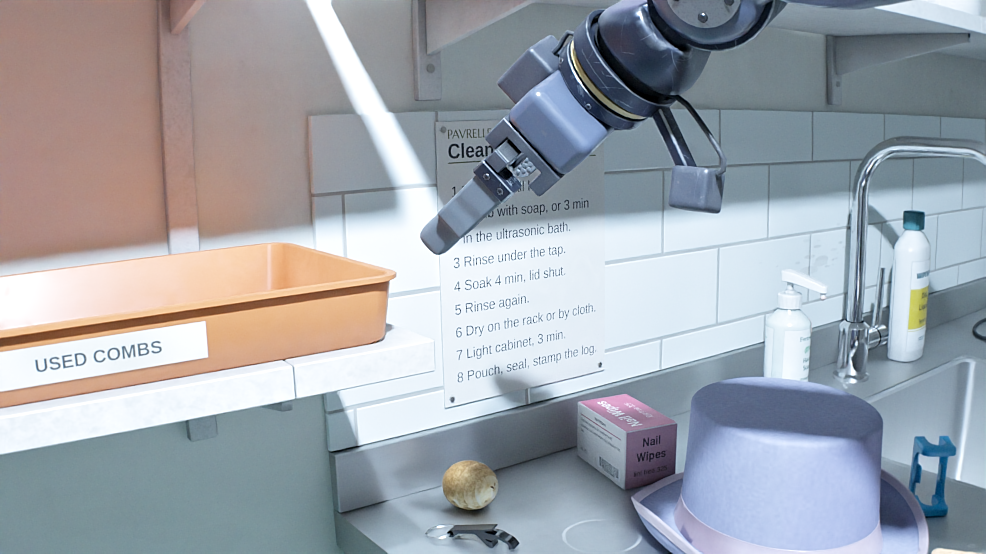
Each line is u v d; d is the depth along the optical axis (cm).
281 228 76.1
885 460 89.3
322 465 81.8
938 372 119.8
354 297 55.6
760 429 68.1
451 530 76.1
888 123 127.9
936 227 141.5
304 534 81.6
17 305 61.1
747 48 107.4
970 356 125.8
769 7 40.9
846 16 91.5
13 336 43.6
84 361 46.3
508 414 91.7
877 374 119.4
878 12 86.0
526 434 93.4
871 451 65.9
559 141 47.7
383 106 80.0
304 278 68.9
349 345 56.3
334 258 64.3
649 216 100.2
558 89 48.2
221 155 72.0
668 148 48.5
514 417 92.1
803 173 116.2
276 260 72.8
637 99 47.1
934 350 130.0
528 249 90.6
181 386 48.8
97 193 66.4
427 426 87.0
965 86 144.4
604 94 47.8
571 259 94.1
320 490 82.0
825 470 64.6
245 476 77.3
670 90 46.4
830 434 66.0
